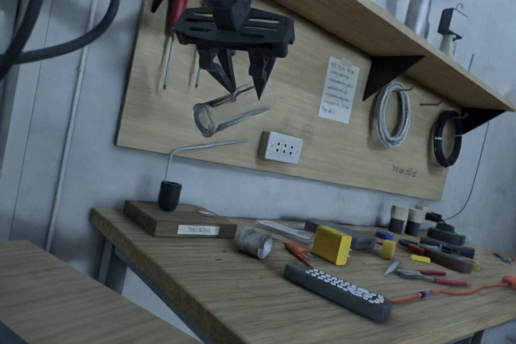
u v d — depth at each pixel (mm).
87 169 785
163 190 761
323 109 1152
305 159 1147
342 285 592
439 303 693
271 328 450
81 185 784
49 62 706
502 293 875
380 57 1226
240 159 998
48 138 730
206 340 517
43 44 695
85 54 732
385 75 1205
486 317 694
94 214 780
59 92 726
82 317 393
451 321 614
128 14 776
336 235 793
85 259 818
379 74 1221
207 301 482
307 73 1085
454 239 1425
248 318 462
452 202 1857
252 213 1083
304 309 527
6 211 709
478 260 1237
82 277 482
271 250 787
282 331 449
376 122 1276
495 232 2294
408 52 1126
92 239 819
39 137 720
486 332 780
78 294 438
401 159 1471
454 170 1806
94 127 777
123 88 798
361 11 908
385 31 1001
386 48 1136
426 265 984
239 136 982
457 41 1592
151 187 880
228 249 725
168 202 761
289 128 1083
